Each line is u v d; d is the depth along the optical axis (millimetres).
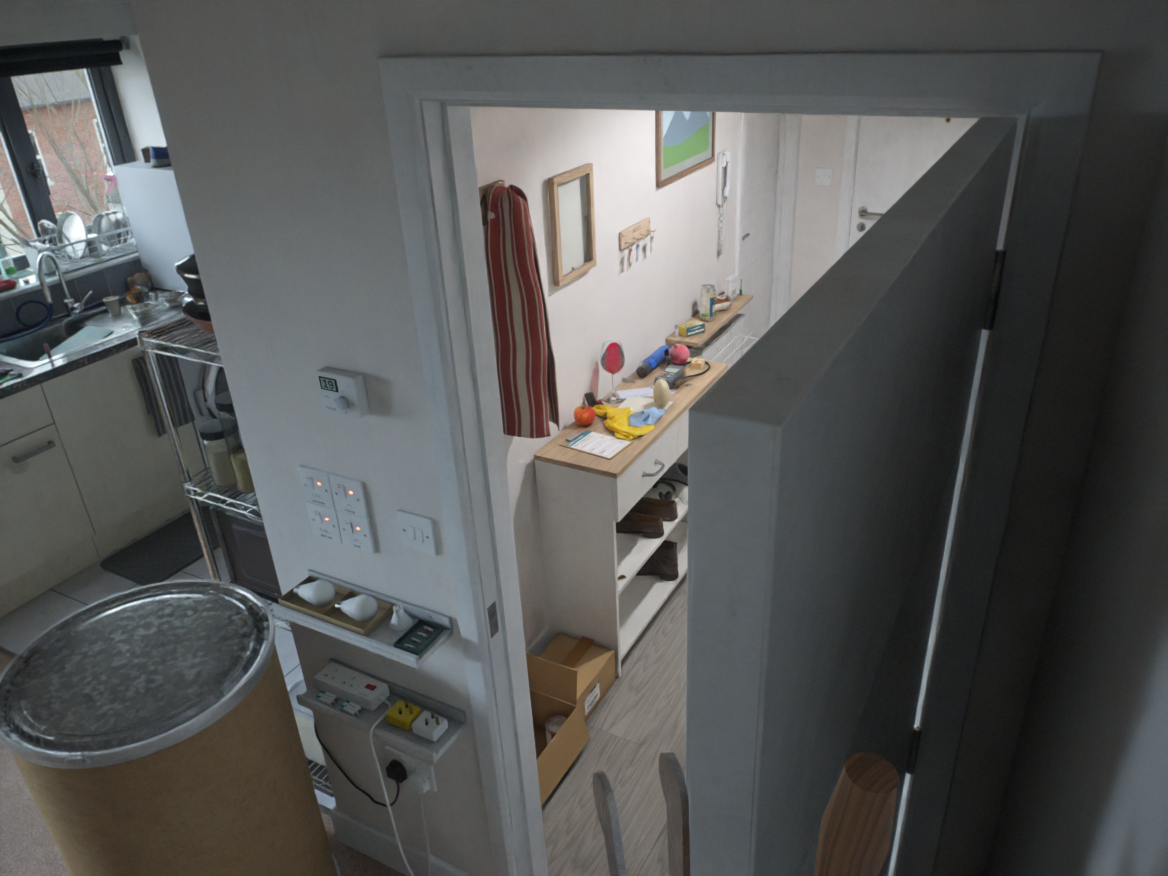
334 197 1537
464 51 1293
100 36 4068
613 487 2770
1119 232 996
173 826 1853
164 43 1572
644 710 2992
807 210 4878
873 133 4547
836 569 512
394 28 1333
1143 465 529
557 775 2685
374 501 1847
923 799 1464
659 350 3477
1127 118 947
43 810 1859
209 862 1934
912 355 616
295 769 2125
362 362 1682
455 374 1579
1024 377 1097
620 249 3154
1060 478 1146
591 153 2858
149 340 2092
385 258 1541
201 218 1725
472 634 1855
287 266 1667
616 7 1159
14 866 2558
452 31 1289
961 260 766
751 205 4535
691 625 413
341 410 1723
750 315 4863
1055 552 1192
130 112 4512
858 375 459
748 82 1103
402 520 1815
